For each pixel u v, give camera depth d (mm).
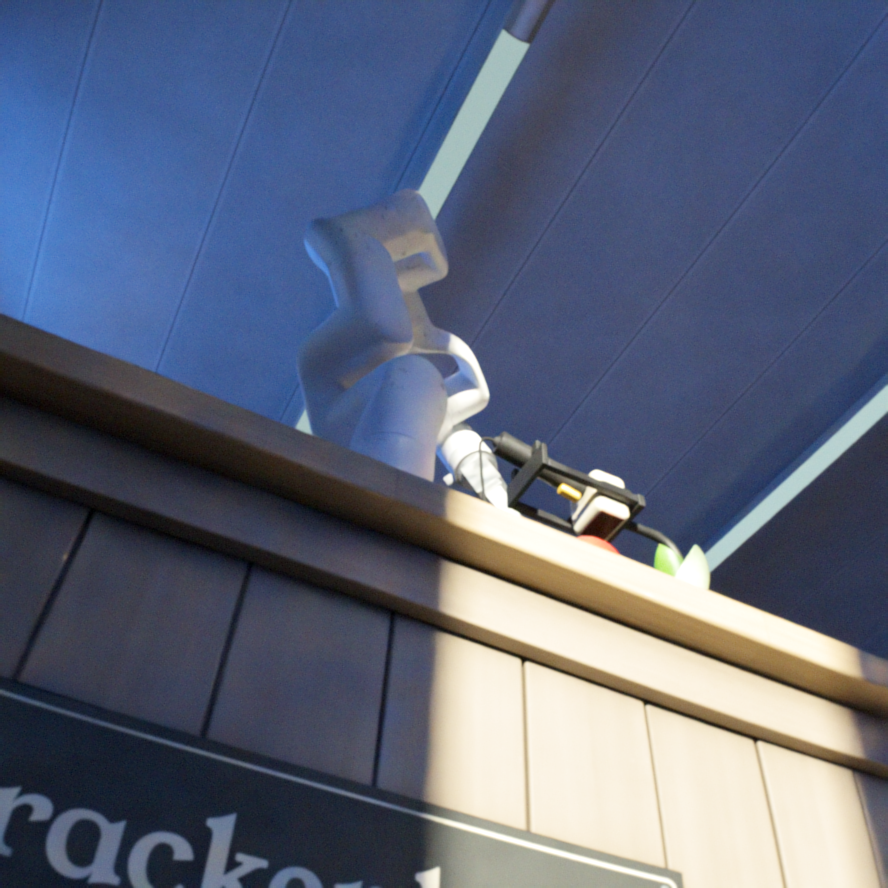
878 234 2342
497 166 2272
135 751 536
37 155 2311
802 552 3154
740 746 792
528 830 639
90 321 2651
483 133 2218
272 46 2105
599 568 774
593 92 2140
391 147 2253
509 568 762
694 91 2126
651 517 3077
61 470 637
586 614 786
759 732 800
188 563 657
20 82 2182
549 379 2707
